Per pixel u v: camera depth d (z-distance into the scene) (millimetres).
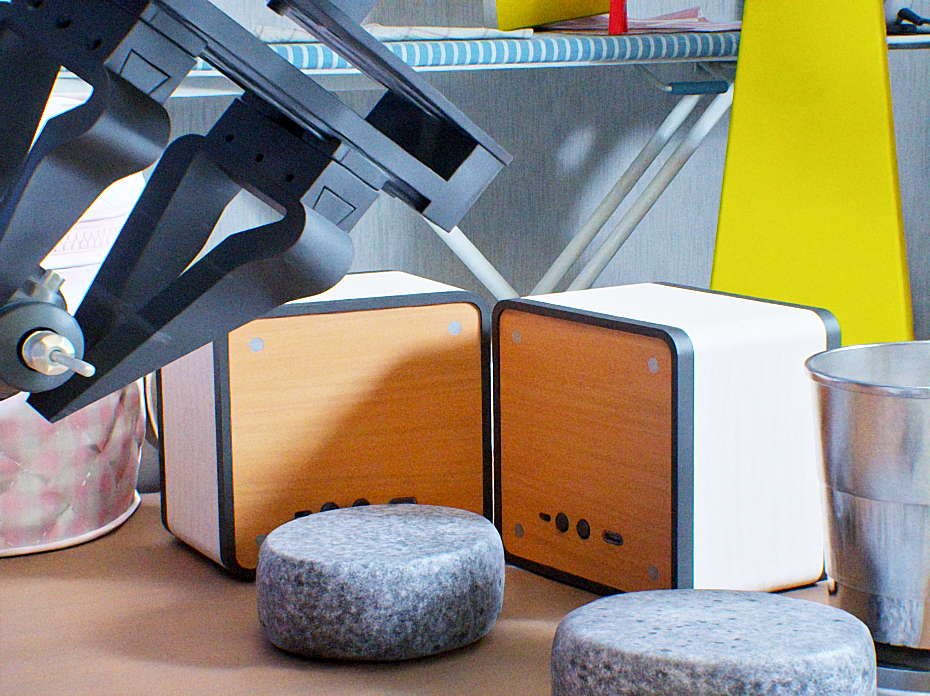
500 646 698
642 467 726
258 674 674
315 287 559
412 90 557
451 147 584
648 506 726
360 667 680
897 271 2356
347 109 550
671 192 3162
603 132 3109
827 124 2356
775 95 2363
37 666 684
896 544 639
